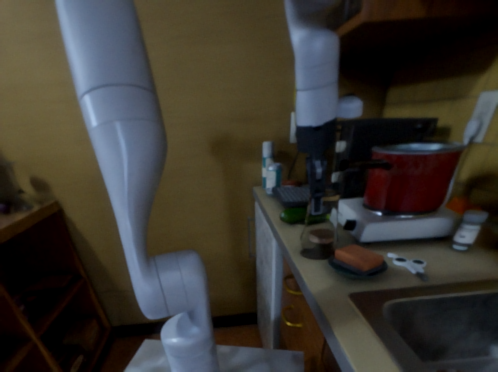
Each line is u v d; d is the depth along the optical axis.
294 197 1.003
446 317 0.515
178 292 0.359
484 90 0.740
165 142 0.326
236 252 1.555
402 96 1.062
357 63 1.089
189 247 1.516
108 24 0.262
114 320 1.792
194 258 0.367
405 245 0.672
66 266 1.508
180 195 1.346
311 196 0.535
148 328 1.850
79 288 1.599
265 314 1.346
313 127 0.470
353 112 0.441
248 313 1.832
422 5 0.595
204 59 1.049
